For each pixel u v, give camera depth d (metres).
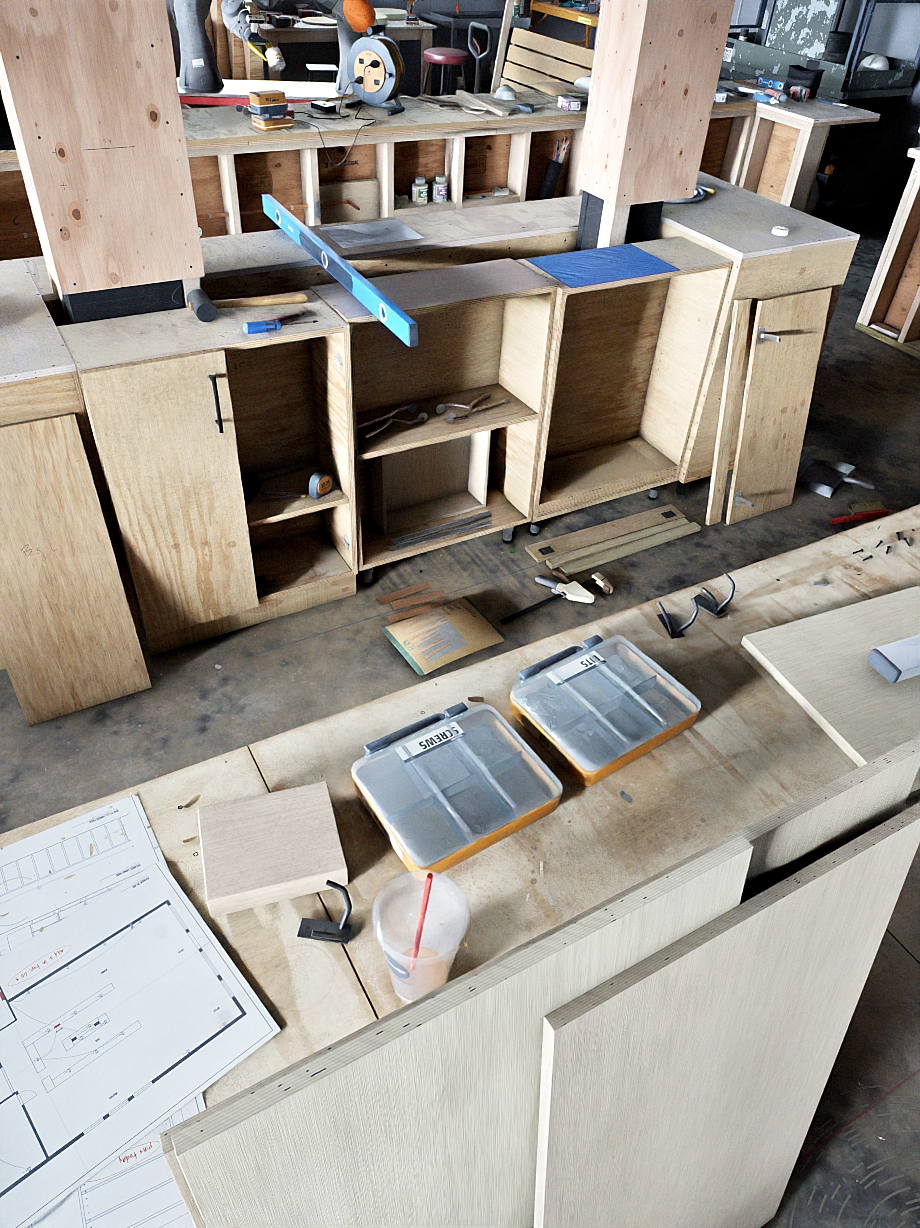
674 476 3.462
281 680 2.663
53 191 2.059
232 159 3.941
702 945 0.908
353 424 2.564
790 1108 1.363
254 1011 0.965
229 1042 0.939
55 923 1.032
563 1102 0.921
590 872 1.125
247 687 2.633
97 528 2.299
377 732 1.285
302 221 4.405
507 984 0.781
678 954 0.899
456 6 8.268
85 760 2.392
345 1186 0.811
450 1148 0.882
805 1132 1.478
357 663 2.737
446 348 2.884
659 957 0.896
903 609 1.546
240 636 2.801
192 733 2.485
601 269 2.773
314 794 1.148
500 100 4.784
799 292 3.118
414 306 2.451
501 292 2.567
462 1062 0.809
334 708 2.588
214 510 2.459
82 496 2.240
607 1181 1.104
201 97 4.569
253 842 1.088
